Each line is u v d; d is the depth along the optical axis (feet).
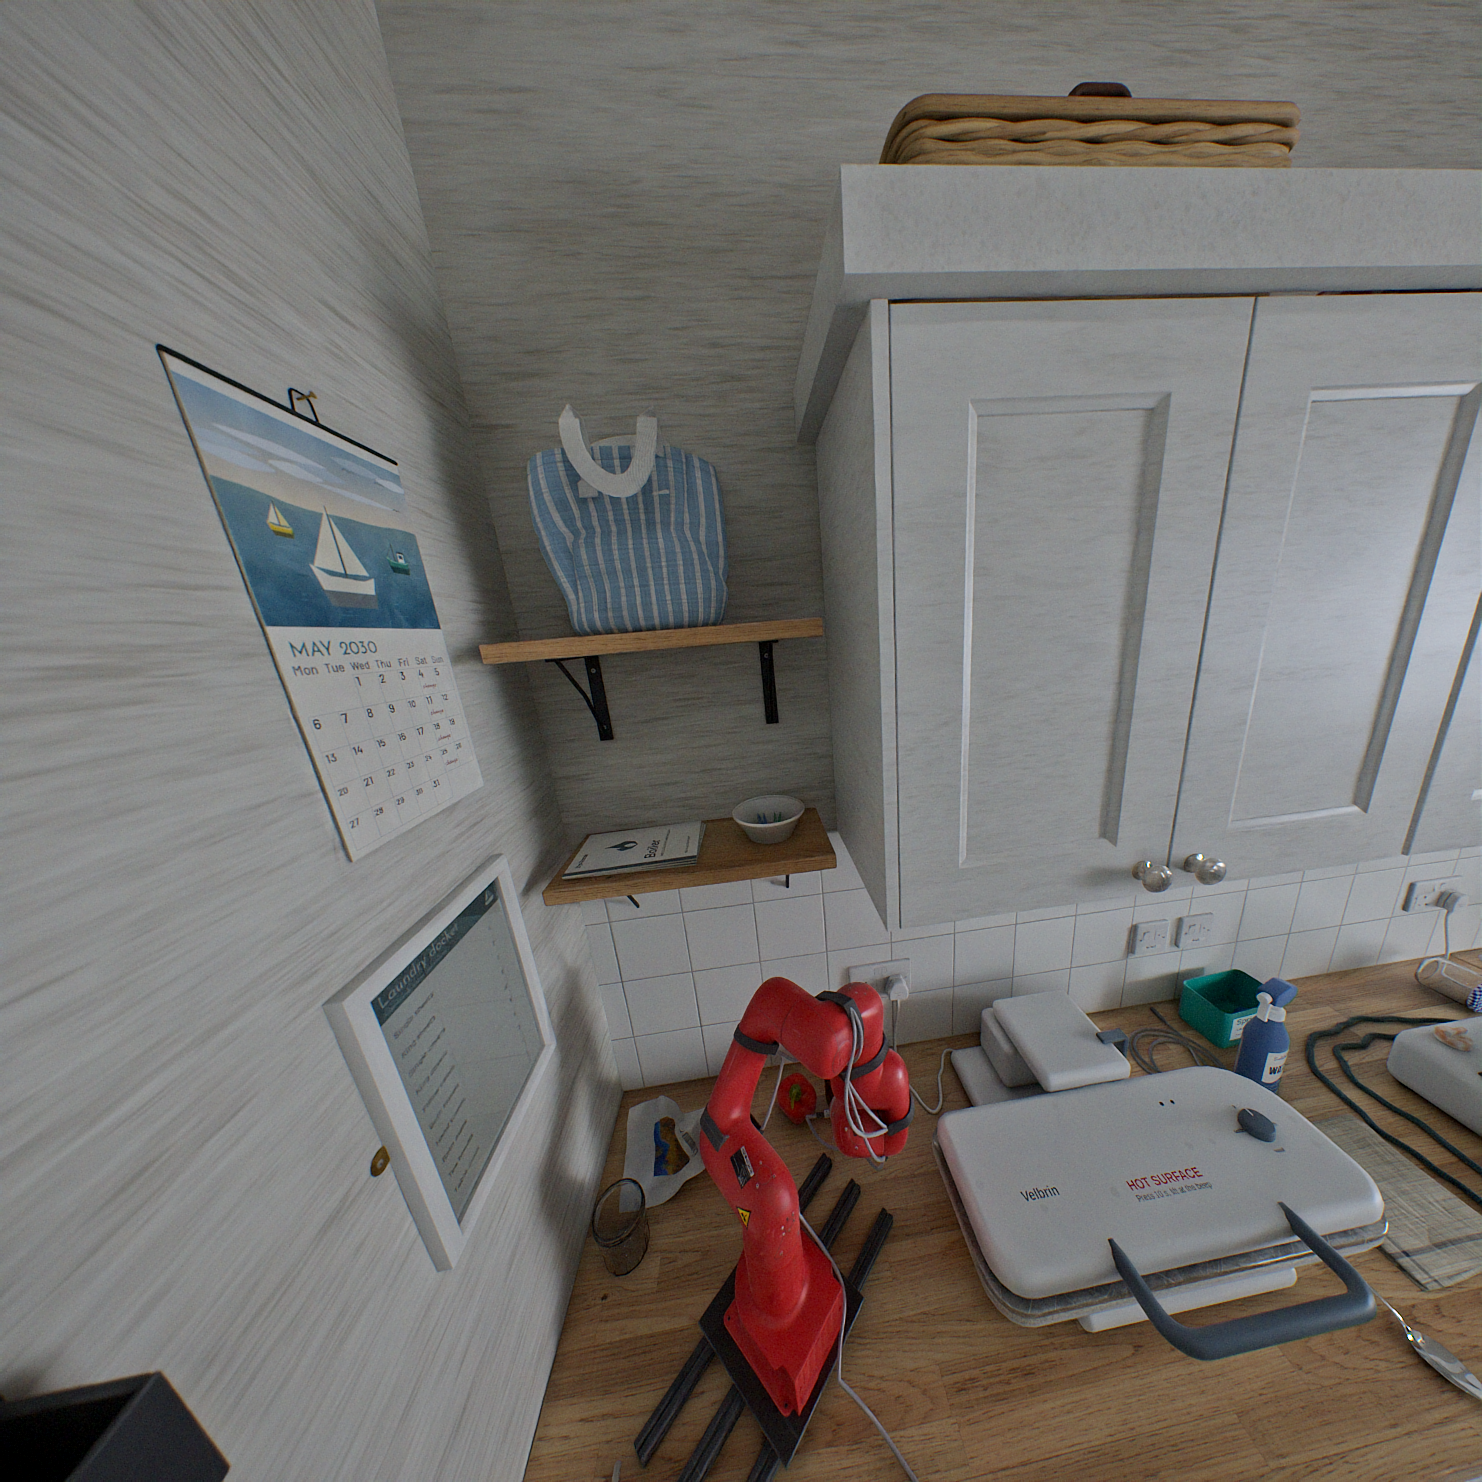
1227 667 1.809
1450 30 2.229
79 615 0.825
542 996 2.176
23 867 0.734
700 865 2.272
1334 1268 1.787
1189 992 3.376
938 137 1.539
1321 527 1.734
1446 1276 2.083
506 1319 1.777
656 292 2.141
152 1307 0.826
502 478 2.261
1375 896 3.612
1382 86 2.257
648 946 2.993
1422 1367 1.853
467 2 1.834
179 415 1.010
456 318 2.083
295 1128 1.095
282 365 1.264
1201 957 3.569
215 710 1.020
